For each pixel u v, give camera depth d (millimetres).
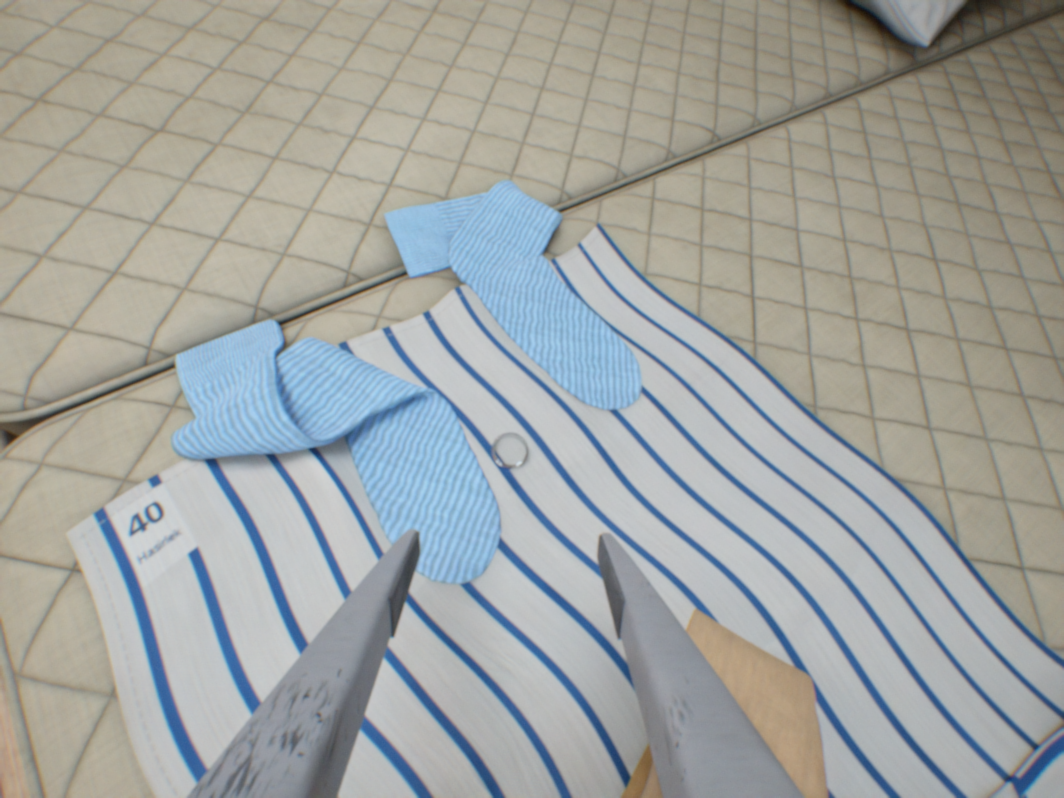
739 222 429
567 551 271
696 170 459
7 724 254
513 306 334
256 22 465
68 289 308
